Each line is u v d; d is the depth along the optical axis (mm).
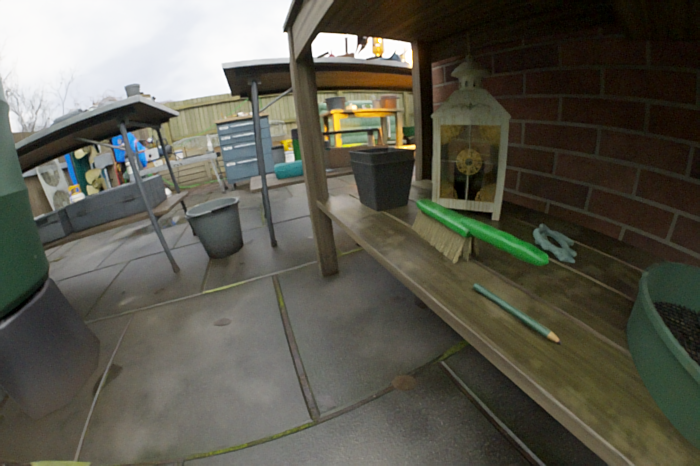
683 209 224
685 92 161
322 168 713
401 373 471
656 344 99
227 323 647
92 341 475
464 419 349
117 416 319
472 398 390
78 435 238
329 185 2318
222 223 989
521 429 299
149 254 1155
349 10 468
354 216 568
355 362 511
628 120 299
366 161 538
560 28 323
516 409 338
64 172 2660
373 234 463
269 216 1069
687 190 210
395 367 487
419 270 334
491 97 406
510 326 214
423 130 818
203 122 4194
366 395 430
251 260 1013
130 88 658
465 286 288
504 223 456
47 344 298
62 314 381
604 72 309
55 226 675
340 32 604
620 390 110
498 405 357
